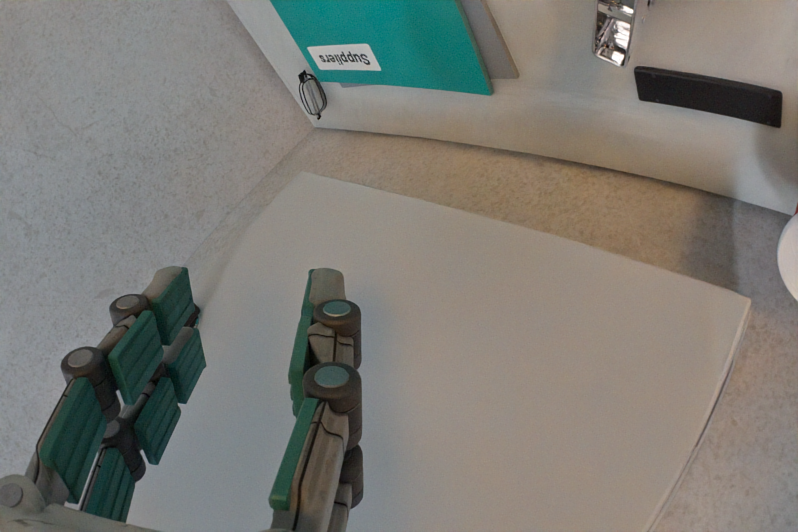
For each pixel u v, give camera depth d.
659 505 0.132
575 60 0.287
